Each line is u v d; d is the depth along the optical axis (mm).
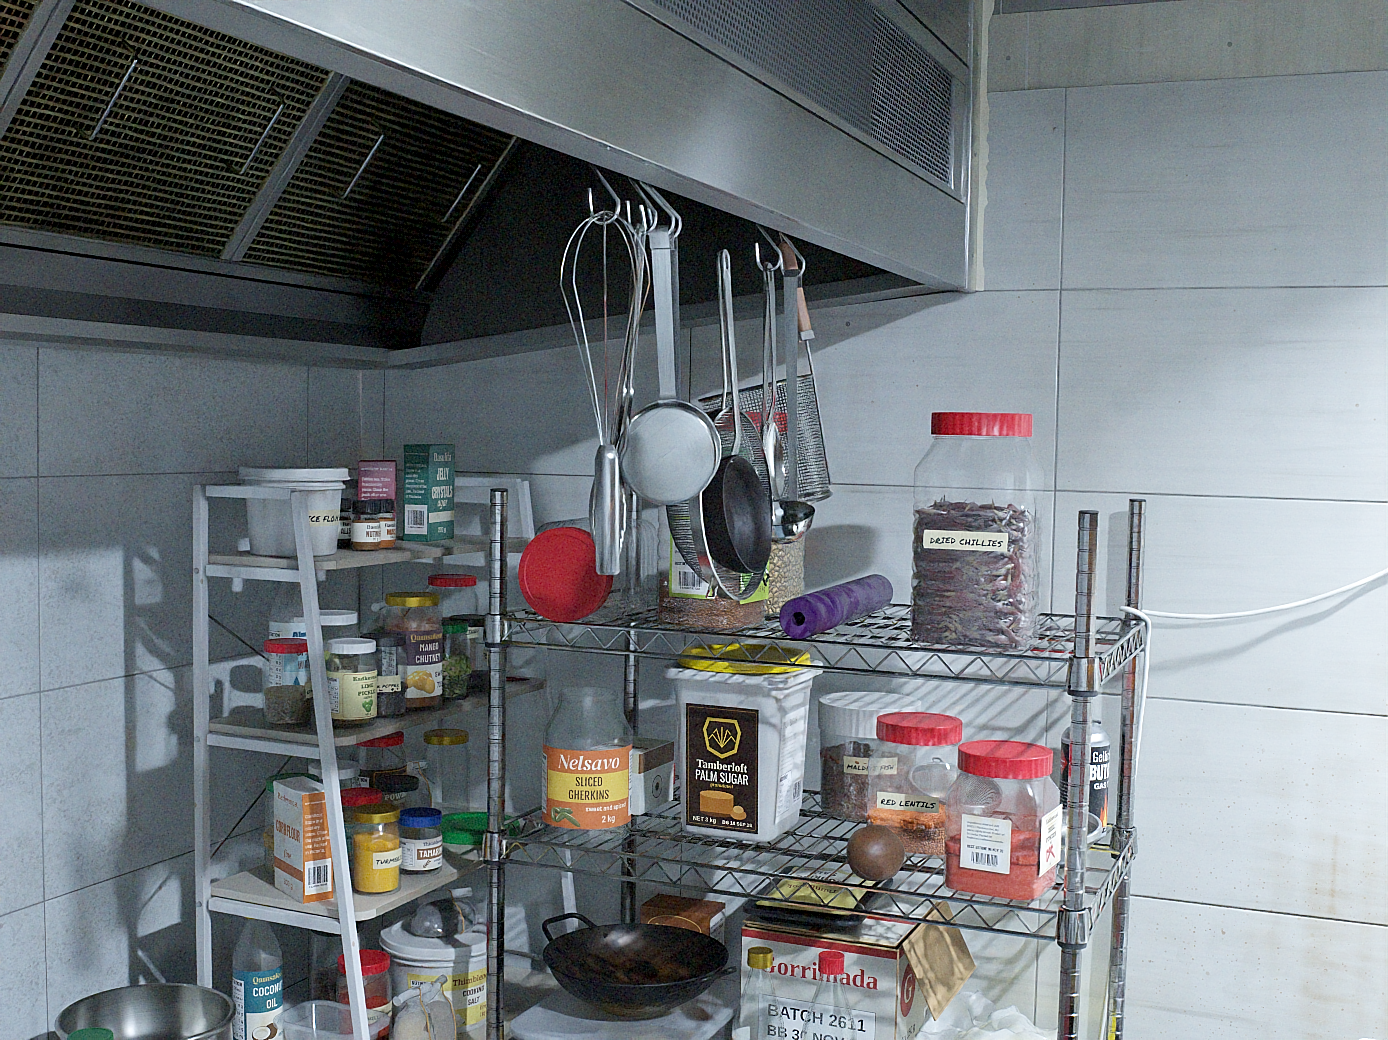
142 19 1785
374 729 2073
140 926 2322
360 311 2539
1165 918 2270
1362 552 2138
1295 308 2157
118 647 2261
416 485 2386
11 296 1886
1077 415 2285
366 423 2786
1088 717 1813
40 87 1742
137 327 2091
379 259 2506
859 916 2177
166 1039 2059
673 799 2396
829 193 1694
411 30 950
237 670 2509
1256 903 2217
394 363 2634
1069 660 1817
